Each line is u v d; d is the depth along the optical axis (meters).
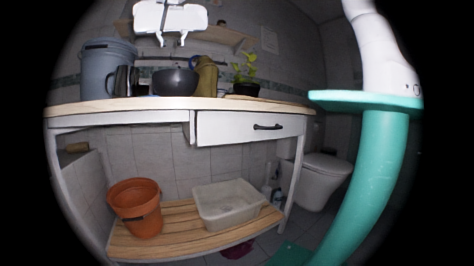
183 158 0.759
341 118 1.350
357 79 0.992
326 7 0.918
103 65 0.241
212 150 0.843
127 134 0.584
